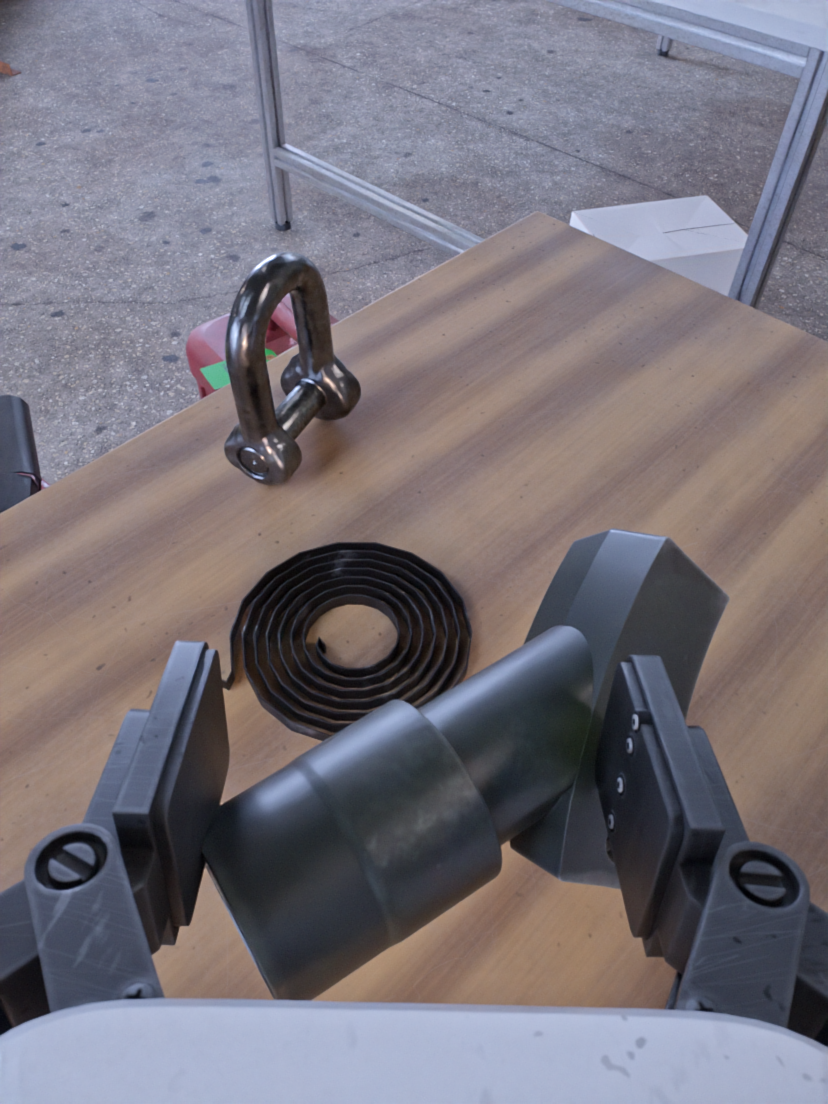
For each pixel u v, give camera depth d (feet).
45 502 1.195
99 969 0.320
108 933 0.332
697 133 8.535
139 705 0.982
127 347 6.021
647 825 0.421
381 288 6.557
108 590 1.093
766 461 1.269
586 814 0.529
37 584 1.098
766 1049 0.282
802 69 3.590
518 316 1.511
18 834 0.878
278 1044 0.276
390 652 1.011
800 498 1.218
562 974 0.796
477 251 1.657
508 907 0.837
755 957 0.334
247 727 0.965
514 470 1.249
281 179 6.823
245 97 8.990
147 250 6.897
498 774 0.505
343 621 1.065
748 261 4.265
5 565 1.118
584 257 1.648
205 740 0.458
